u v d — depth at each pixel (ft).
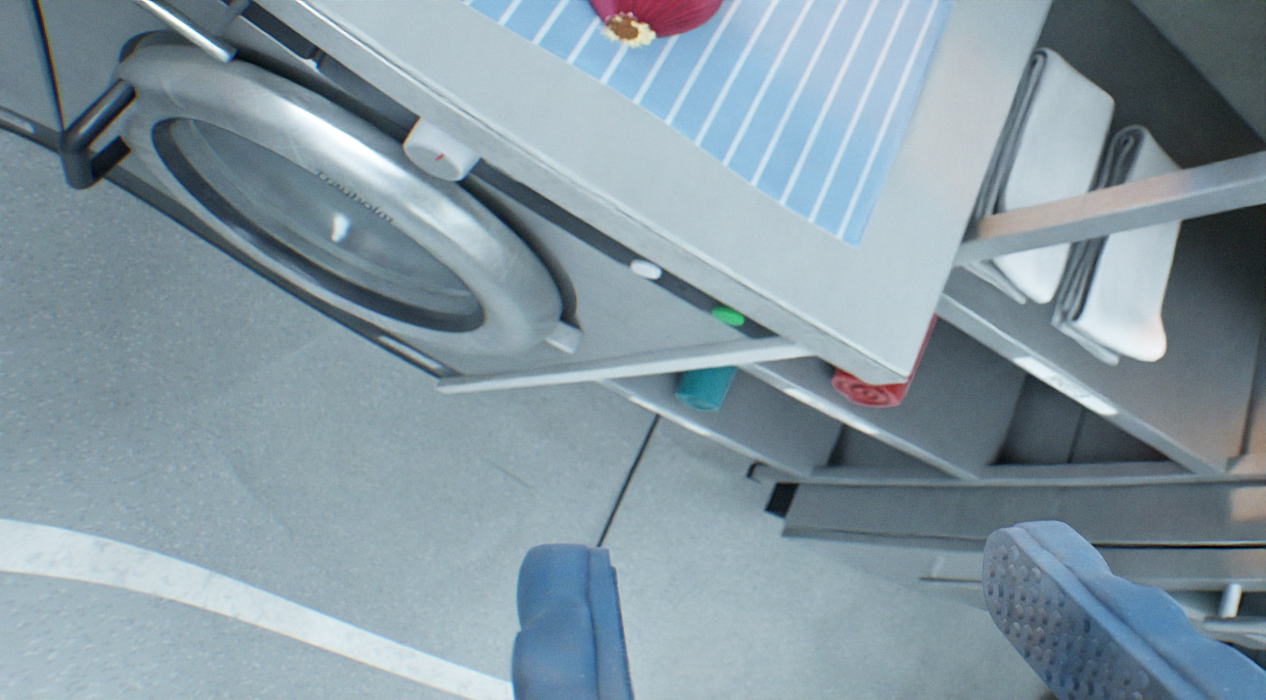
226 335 3.360
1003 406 4.253
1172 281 3.343
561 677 0.322
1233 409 3.448
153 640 2.836
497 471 4.149
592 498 4.459
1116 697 0.388
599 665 0.338
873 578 5.525
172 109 1.756
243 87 1.704
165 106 1.756
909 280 2.079
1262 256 3.857
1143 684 0.370
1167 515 3.484
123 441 2.934
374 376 3.838
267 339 3.500
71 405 2.842
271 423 3.415
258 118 1.716
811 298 1.887
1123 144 3.215
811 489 4.899
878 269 2.025
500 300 2.206
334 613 3.345
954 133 2.286
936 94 2.274
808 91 1.998
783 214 1.887
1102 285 2.865
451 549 3.861
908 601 5.657
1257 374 3.656
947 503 4.239
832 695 5.073
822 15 2.074
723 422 4.523
